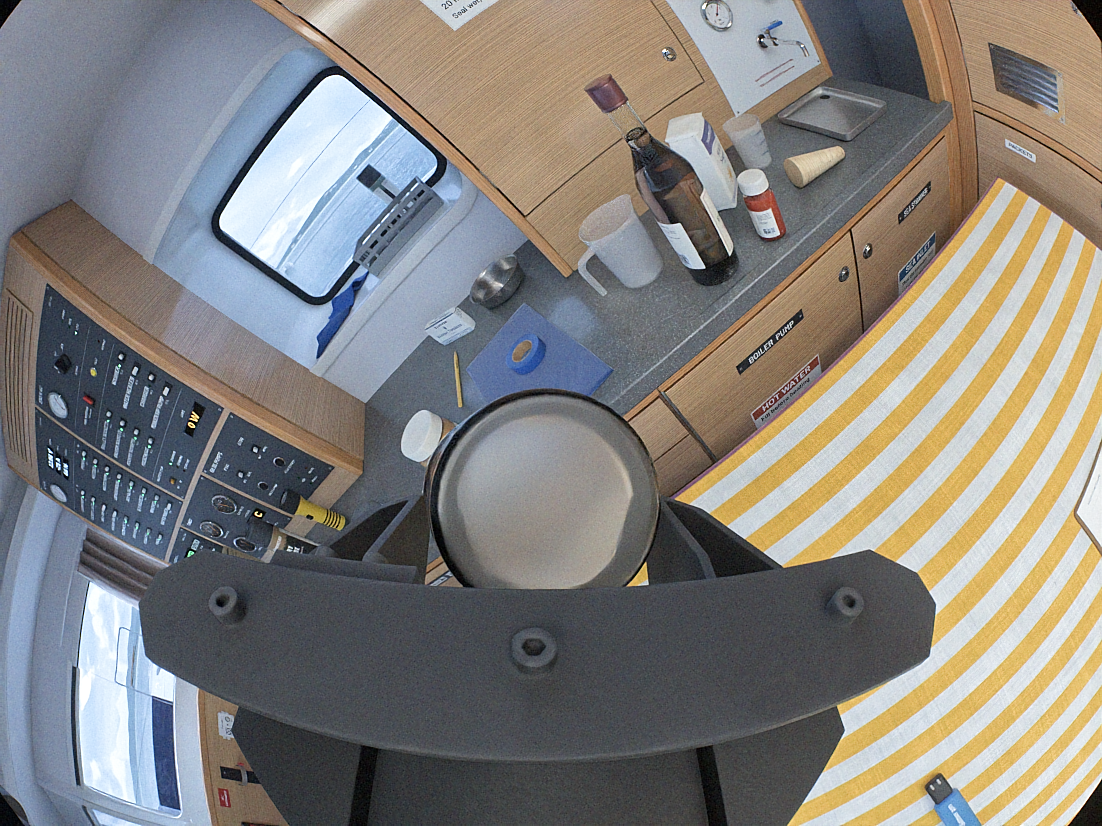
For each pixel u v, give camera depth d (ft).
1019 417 0.772
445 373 2.771
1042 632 0.413
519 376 2.221
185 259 2.500
